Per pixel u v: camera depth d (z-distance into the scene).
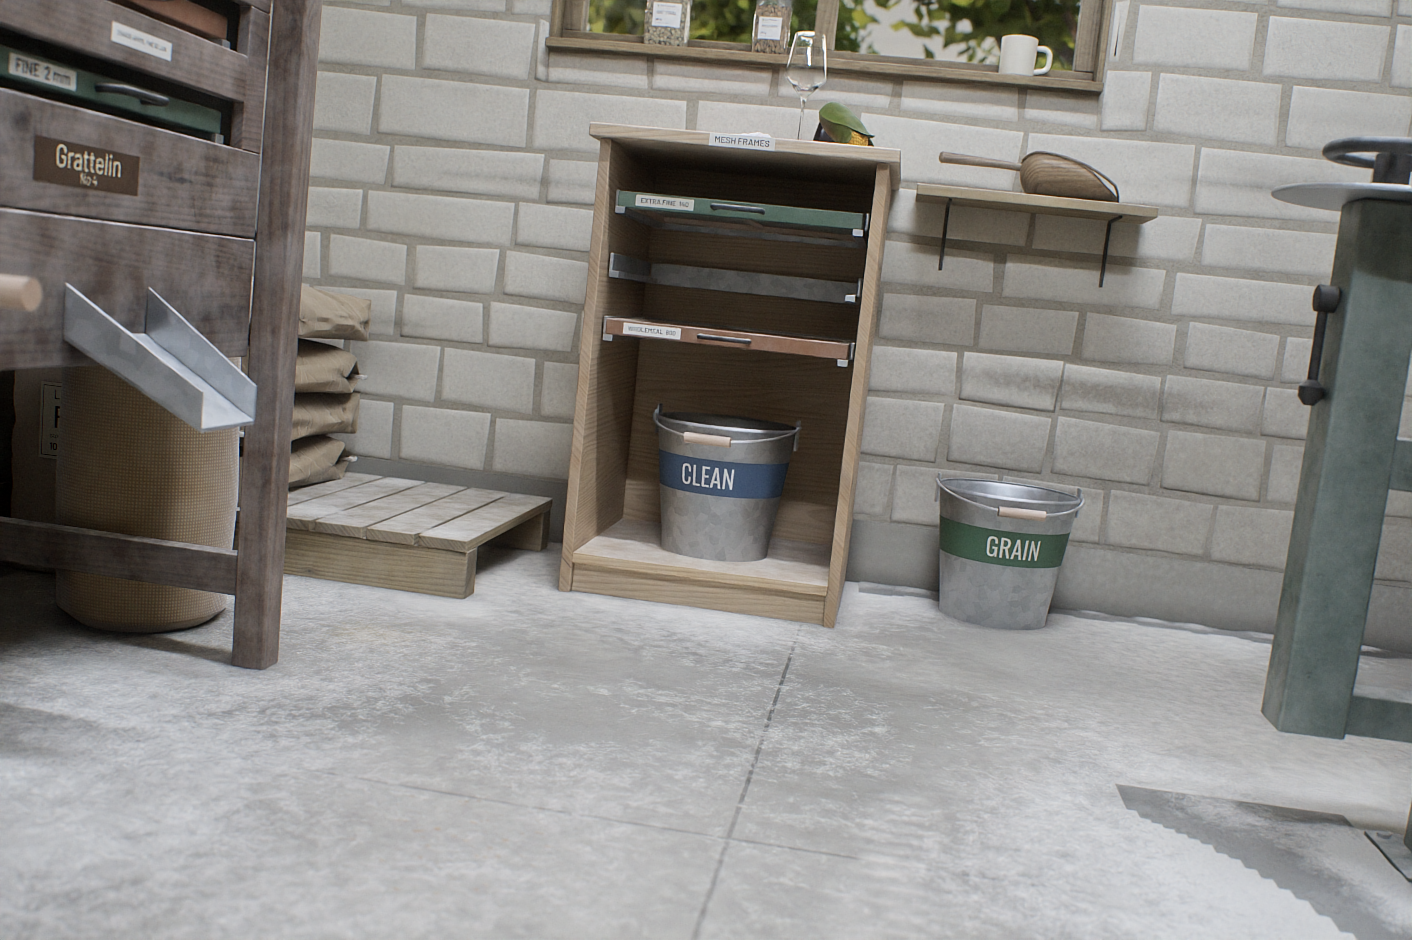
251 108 1.728
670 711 1.879
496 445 3.035
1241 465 2.798
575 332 2.980
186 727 1.604
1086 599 2.874
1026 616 2.633
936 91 2.803
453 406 3.042
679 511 2.610
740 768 1.675
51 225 1.349
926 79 2.806
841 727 1.887
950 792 1.666
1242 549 2.819
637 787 1.573
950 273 2.843
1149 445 2.823
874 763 1.747
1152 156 2.755
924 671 2.242
